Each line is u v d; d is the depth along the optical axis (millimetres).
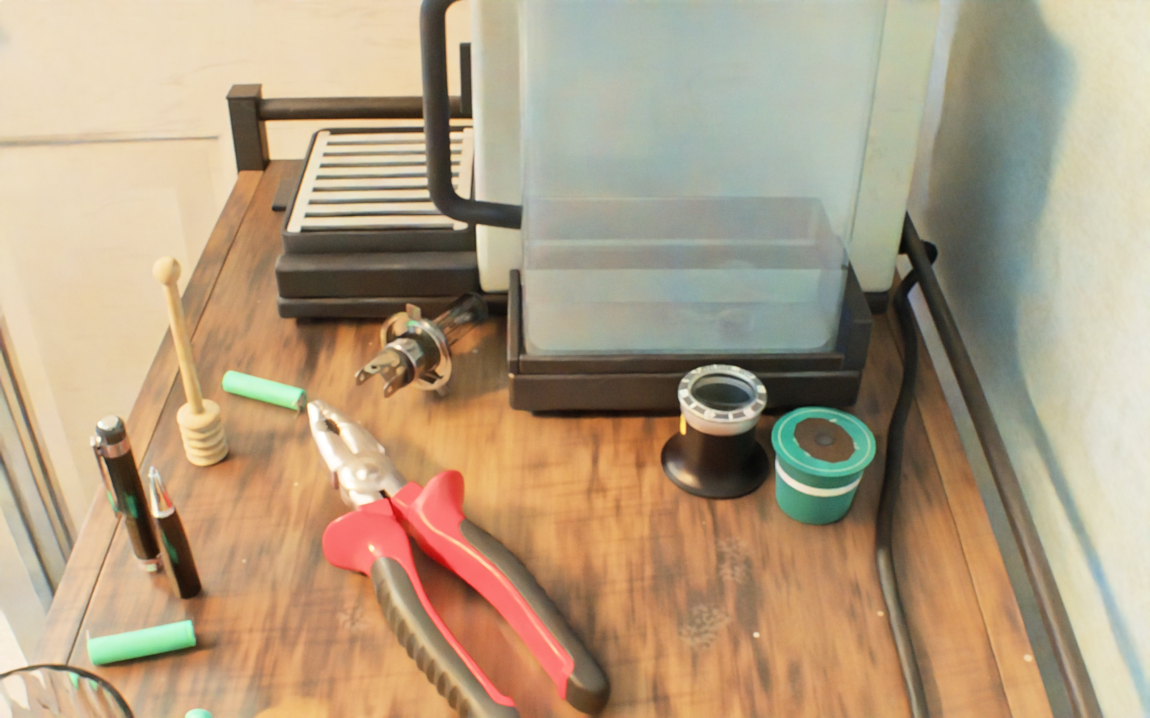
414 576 464
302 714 438
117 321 1077
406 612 450
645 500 538
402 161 684
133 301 1063
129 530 475
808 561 509
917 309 783
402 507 495
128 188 990
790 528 525
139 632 454
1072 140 523
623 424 579
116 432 444
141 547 481
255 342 625
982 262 653
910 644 463
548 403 571
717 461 536
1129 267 466
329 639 469
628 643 472
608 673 460
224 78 926
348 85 933
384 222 629
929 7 535
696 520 528
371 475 509
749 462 545
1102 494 489
